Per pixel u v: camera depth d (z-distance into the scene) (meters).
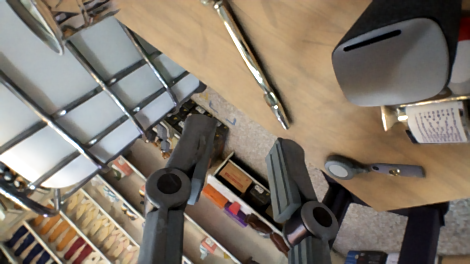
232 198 2.131
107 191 2.129
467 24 0.092
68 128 0.741
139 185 2.392
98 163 0.795
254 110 0.266
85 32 0.748
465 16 0.102
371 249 1.879
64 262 1.950
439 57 0.052
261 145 1.844
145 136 0.937
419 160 0.171
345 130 0.197
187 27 0.238
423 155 0.166
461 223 1.087
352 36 0.059
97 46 0.777
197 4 0.206
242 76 0.237
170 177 0.059
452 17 0.055
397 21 0.053
